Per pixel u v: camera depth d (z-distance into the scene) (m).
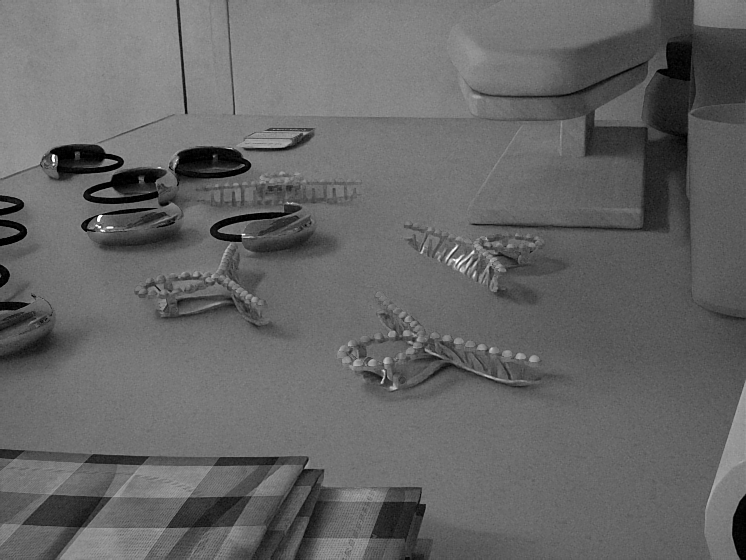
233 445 0.391
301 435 0.397
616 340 0.478
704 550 0.318
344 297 0.544
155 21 2.545
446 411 0.413
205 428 0.405
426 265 0.592
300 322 0.512
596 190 0.691
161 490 0.282
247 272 0.589
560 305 0.524
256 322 0.501
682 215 0.675
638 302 0.524
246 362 0.466
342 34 1.047
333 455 0.382
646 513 0.338
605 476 0.362
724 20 0.644
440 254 0.602
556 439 0.388
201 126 1.036
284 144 0.912
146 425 0.409
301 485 0.283
